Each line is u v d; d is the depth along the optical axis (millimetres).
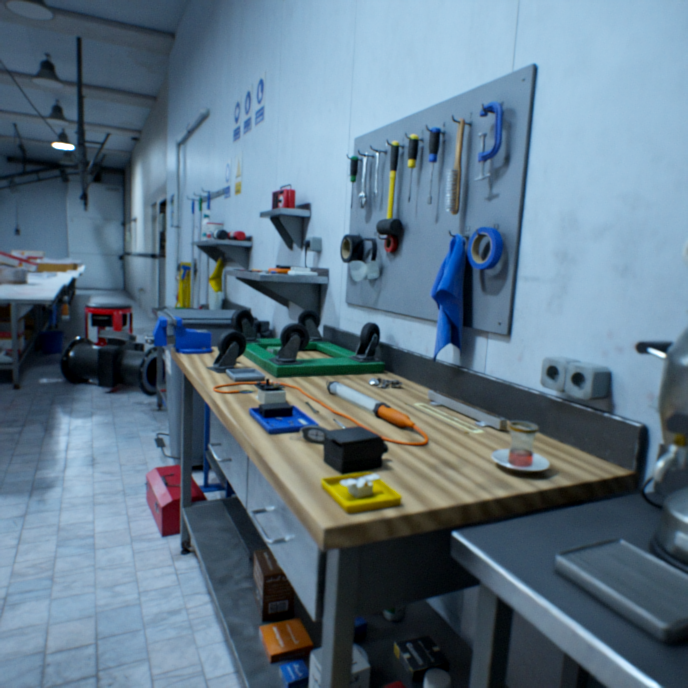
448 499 899
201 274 5309
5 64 8212
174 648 1757
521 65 1370
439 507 869
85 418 4110
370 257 2088
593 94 1176
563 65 1249
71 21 6345
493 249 1387
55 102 10210
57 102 10064
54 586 2043
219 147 4526
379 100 2040
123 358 4853
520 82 1354
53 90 9164
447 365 1632
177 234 6440
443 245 1657
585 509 936
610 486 1047
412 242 1816
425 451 1130
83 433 3771
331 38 2432
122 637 1793
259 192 3480
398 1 1907
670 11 1018
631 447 1078
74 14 6267
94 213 17608
